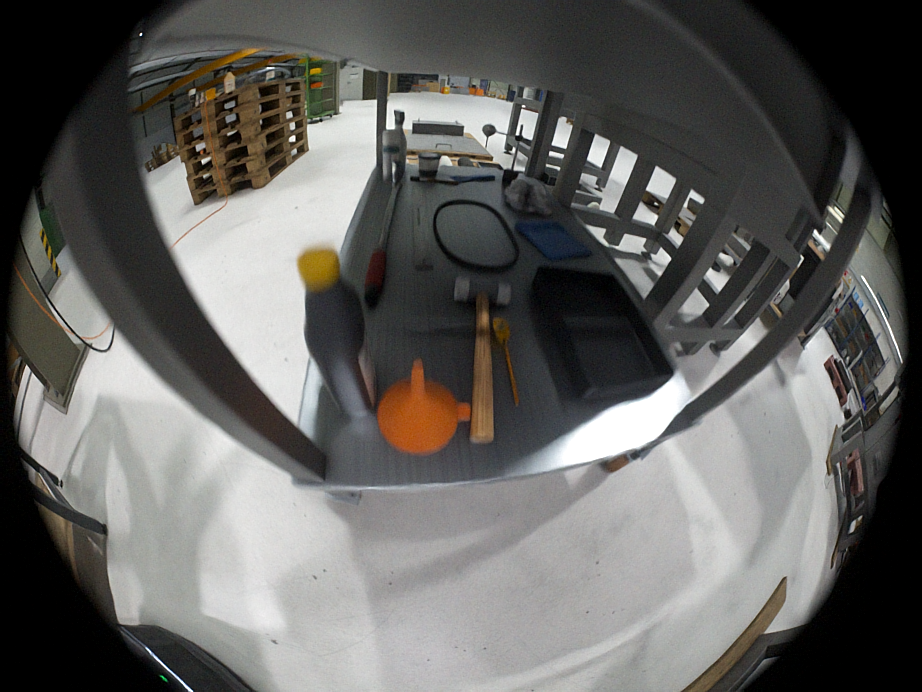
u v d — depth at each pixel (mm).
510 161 2397
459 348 468
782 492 510
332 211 1333
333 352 250
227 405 134
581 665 282
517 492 594
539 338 504
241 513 447
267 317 828
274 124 1530
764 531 421
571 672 271
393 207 740
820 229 286
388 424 348
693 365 935
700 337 799
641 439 389
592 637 338
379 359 435
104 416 408
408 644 333
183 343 95
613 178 2951
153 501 355
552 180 1552
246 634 237
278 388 678
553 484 611
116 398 475
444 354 456
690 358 960
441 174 1020
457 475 336
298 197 1453
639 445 382
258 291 901
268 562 392
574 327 530
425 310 513
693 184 452
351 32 124
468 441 368
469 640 352
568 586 442
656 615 345
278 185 1606
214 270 957
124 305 56
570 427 396
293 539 447
